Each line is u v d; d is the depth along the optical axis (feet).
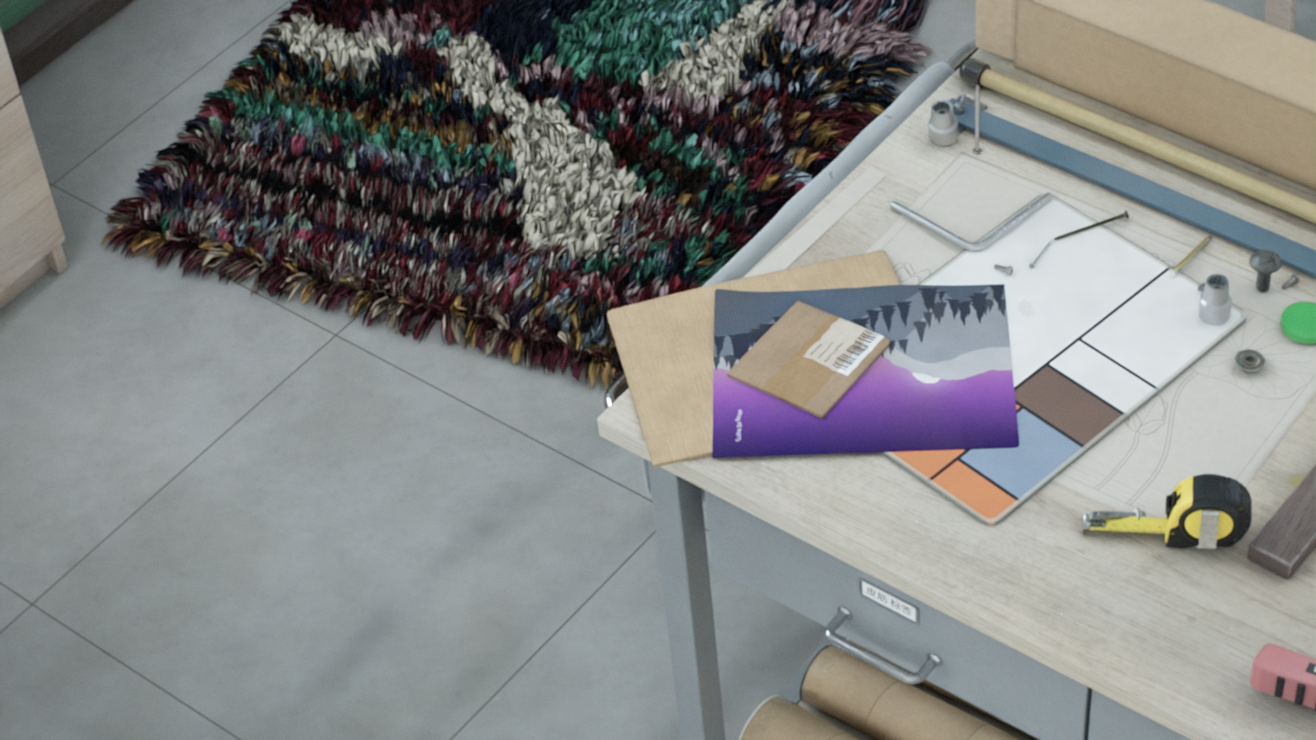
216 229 12.815
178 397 12.153
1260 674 7.144
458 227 12.668
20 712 10.930
